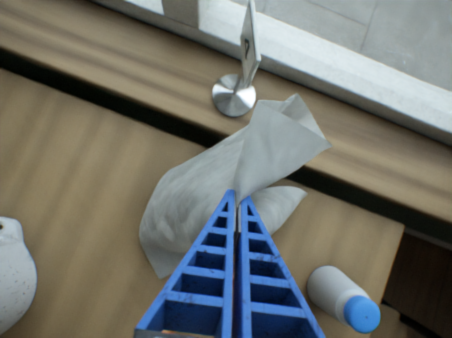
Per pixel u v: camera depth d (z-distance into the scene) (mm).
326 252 442
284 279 120
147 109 751
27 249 413
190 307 106
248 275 117
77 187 424
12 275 377
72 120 430
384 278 445
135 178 430
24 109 426
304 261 439
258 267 128
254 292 119
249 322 101
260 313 106
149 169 433
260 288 117
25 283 393
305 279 437
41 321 408
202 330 116
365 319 329
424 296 1204
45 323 408
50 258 414
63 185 423
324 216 446
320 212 446
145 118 898
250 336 97
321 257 441
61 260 415
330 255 442
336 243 444
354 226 448
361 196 825
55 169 423
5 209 415
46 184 421
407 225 1041
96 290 416
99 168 428
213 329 115
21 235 411
